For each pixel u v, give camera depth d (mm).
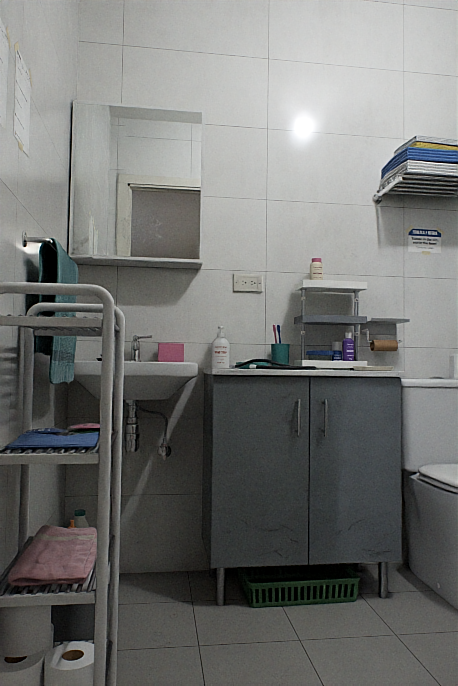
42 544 1179
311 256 2269
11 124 1232
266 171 2259
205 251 2209
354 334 2184
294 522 1840
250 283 2221
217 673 1433
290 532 1836
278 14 2298
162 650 1544
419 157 2085
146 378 1820
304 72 2302
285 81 2288
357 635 1647
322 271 2185
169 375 1821
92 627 1471
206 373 2017
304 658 1513
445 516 1827
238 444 1826
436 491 1846
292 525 1838
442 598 1922
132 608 1808
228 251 2222
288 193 2268
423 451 2108
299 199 2273
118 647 1557
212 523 1802
